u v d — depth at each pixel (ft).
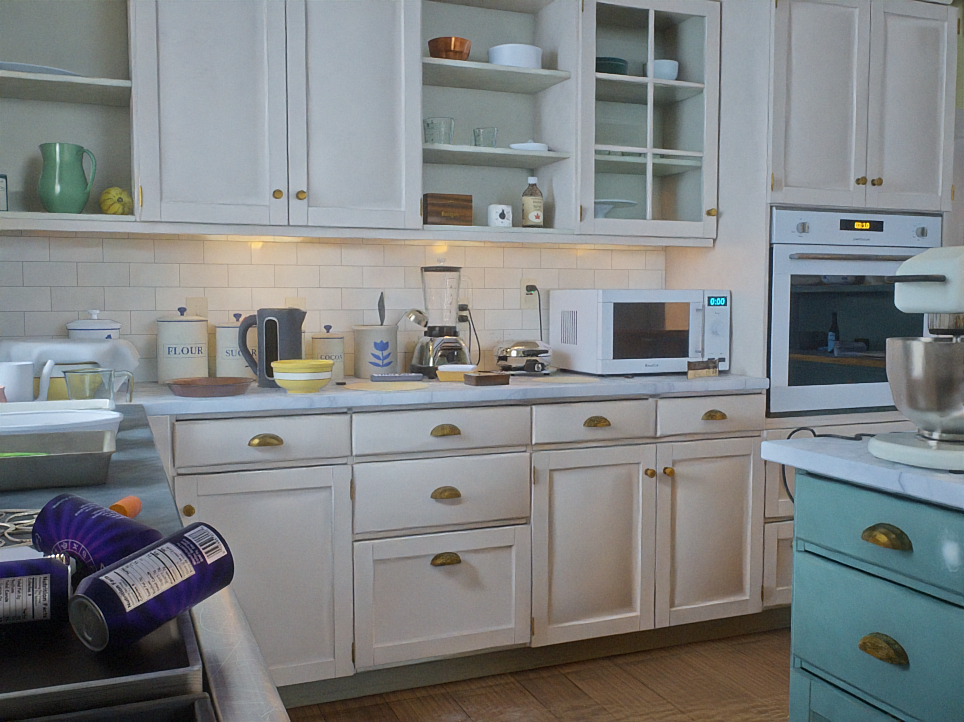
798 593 5.628
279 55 8.961
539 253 11.364
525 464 9.242
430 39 10.675
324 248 10.372
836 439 5.795
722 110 10.866
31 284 9.294
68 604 2.230
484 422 9.046
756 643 10.435
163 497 4.100
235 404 8.073
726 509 10.194
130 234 9.609
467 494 9.029
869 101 10.565
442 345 10.150
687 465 9.981
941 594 4.733
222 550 2.433
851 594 5.223
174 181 8.681
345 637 8.658
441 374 9.696
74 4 9.278
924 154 10.929
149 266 9.698
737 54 10.584
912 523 4.811
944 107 10.993
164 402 7.858
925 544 4.737
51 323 9.385
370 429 8.620
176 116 8.651
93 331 8.942
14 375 6.736
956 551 4.564
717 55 10.817
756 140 10.314
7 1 9.057
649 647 10.248
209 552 2.404
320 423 8.440
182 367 9.264
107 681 1.982
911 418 4.963
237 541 8.230
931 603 4.725
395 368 10.230
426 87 10.695
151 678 2.008
